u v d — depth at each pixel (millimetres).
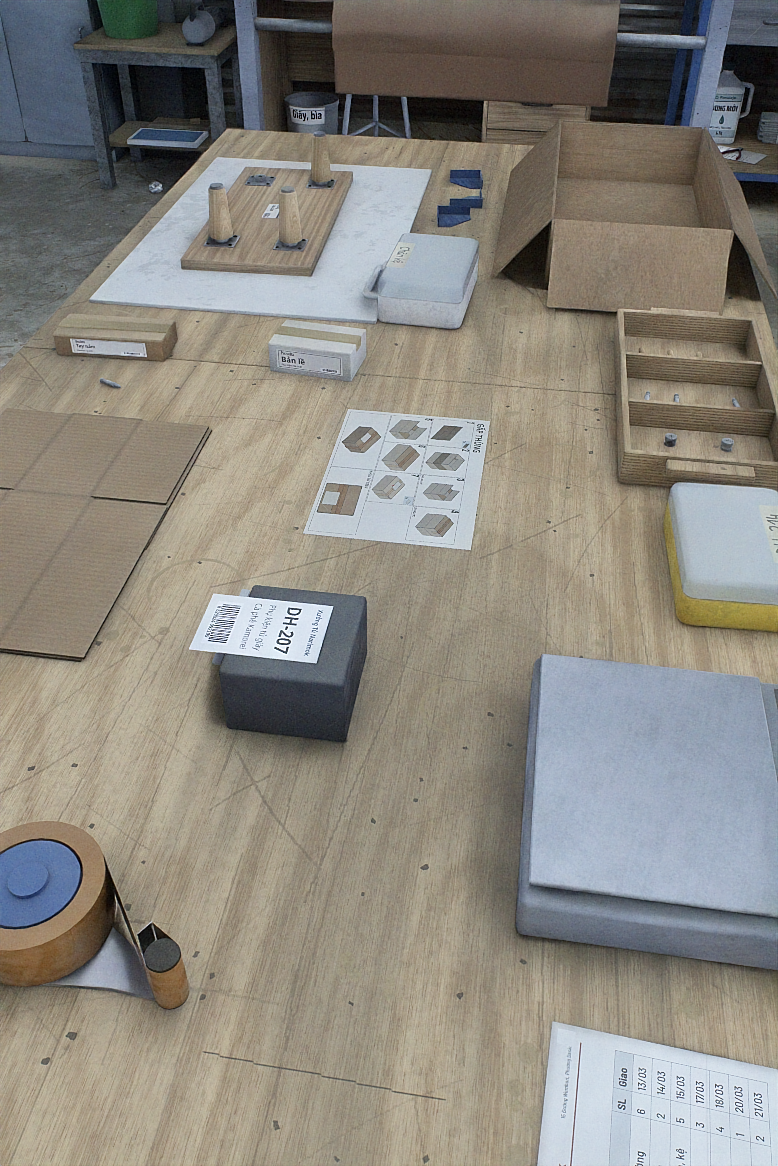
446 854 820
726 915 724
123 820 843
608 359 1479
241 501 1196
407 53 2185
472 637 1019
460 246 1621
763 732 840
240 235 1770
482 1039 704
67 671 976
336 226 1855
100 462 1244
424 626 1031
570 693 873
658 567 1108
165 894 790
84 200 4233
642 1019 716
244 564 1105
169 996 702
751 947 722
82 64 4035
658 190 2013
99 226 4010
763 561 1020
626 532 1156
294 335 1431
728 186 1783
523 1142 652
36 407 1359
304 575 1092
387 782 876
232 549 1125
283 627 915
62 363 1454
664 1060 693
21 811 849
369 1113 665
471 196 1995
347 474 1241
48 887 732
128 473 1226
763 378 1368
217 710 939
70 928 707
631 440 1299
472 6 2129
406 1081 681
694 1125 661
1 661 986
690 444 1293
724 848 752
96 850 756
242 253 1709
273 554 1119
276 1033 706
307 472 1244
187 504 1190
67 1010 717
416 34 2155
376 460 1265
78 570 1083
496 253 1734
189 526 1157
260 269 1683
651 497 1210
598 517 1178
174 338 1495
